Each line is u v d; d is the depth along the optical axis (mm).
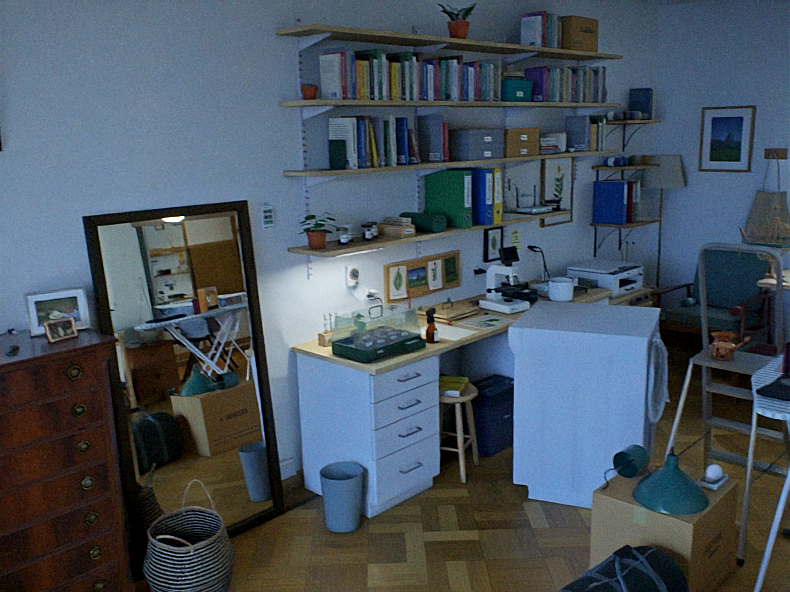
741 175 5955
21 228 2845
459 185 4220
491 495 3865
